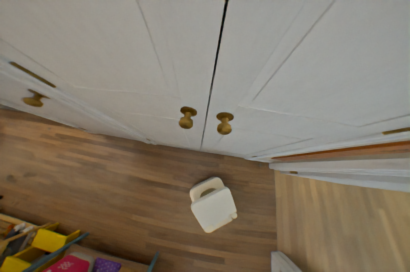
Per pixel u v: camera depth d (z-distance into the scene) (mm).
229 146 745
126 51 168
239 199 1051
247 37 124
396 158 362
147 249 891
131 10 114
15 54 198
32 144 1234
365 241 898
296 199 1043
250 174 1139
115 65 200
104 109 443
